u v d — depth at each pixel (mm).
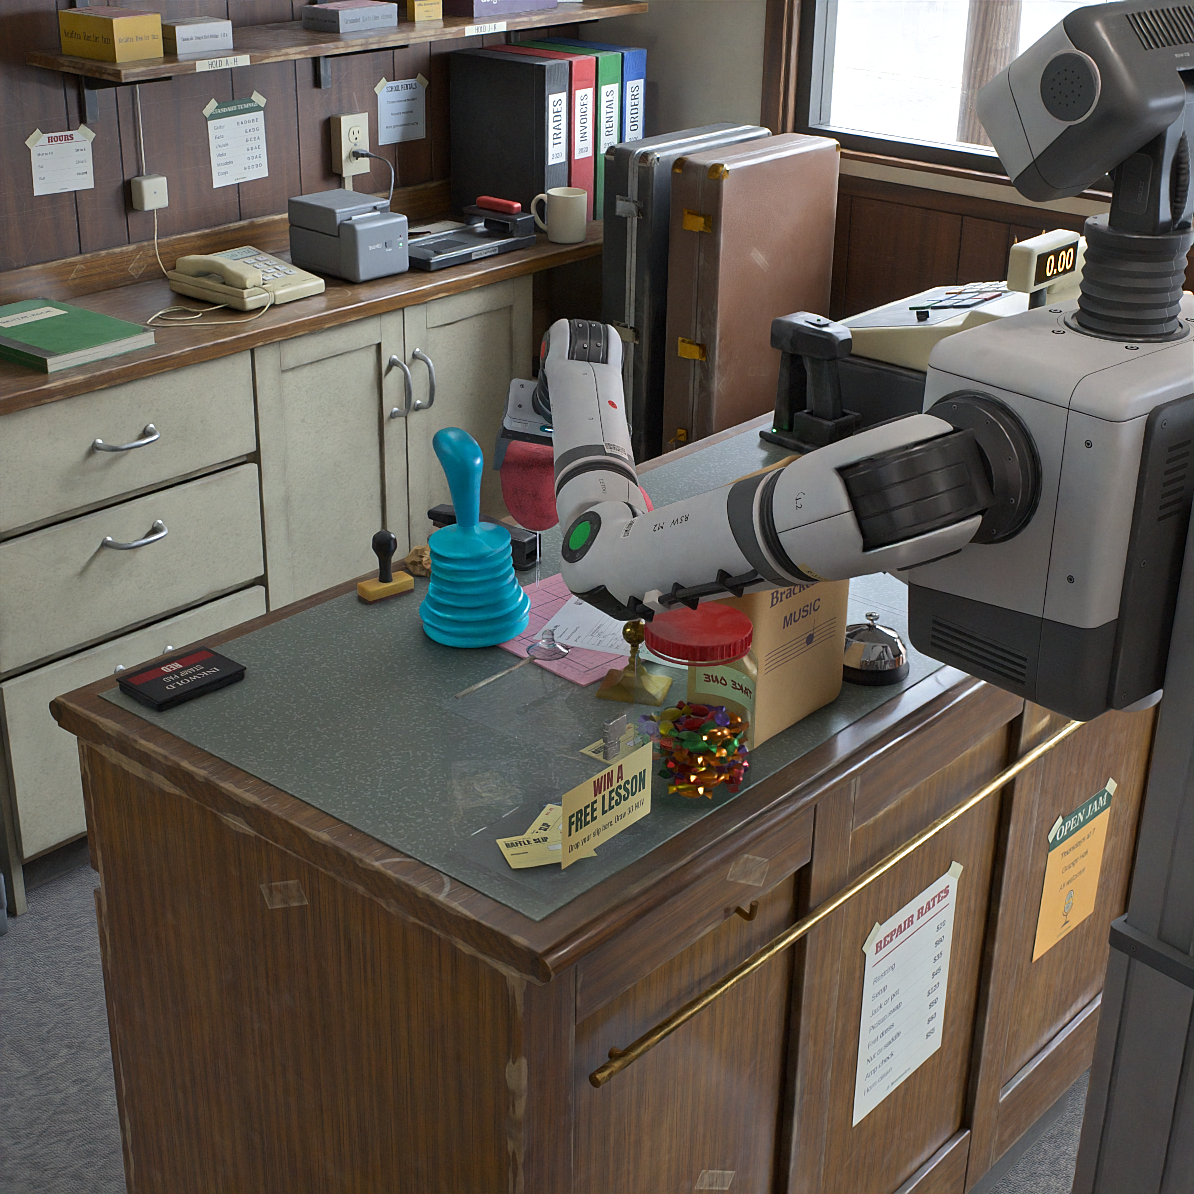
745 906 1782
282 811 1664
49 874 3206
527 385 1923
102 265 3289
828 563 1382
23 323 3026
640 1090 1727
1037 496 1375
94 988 2937
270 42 3207
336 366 3303
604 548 1563
